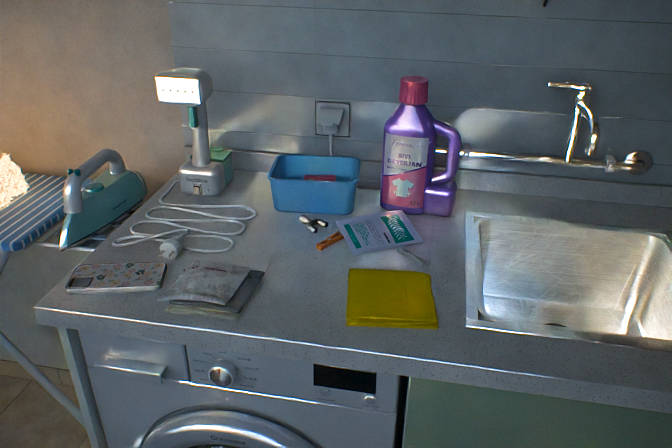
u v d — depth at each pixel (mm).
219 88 1395
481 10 1204
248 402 1062
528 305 1318
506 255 1292
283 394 1029
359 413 1022
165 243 1087
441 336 916
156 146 1514
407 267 1090
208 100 1416
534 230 1250
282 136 1425
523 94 1270
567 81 1240
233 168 1481
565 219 1266
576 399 850
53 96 1500
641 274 1247
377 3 1236
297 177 1371
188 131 1467
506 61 1243
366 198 1344
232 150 1462
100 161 1292
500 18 1205
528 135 1311
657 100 1224
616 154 1295
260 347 918
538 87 1257
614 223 1253
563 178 1336
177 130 1480
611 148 1290
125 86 1448
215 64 1368
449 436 985
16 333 1966
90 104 1491
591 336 917
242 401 1064
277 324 937
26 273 1822
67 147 1567
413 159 1207
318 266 1089
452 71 1274
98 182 1333
